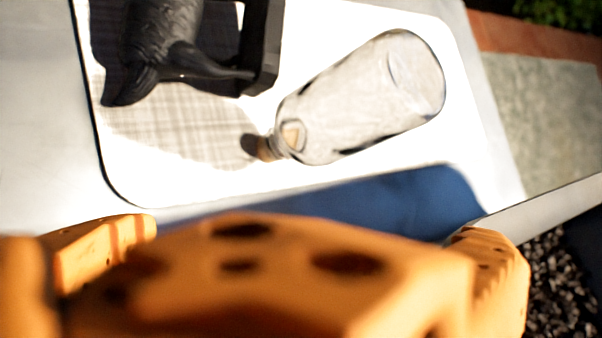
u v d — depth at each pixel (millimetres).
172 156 220
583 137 1108
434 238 325
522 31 1390
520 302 70
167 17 209
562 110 1077
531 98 994
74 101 202
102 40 215
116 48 218
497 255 75
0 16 193
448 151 360
